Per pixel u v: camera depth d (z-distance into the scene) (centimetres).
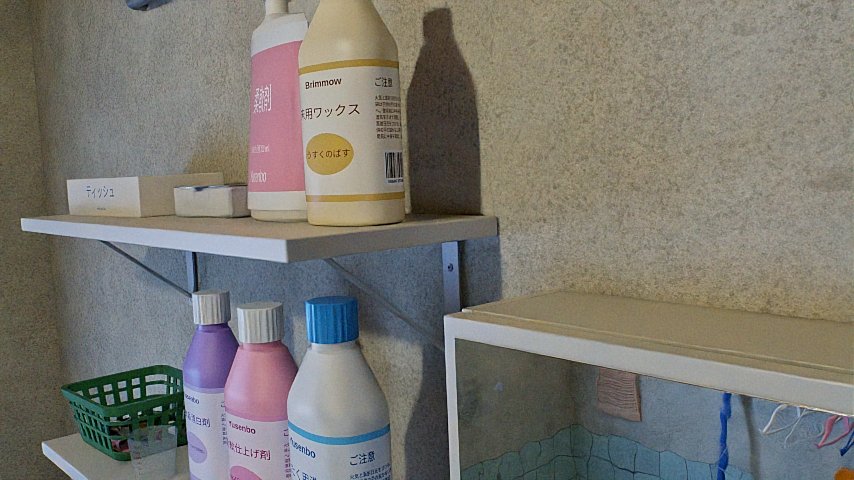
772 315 51.0
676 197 56.3
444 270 75.0
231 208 83.0
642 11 56.9
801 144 49.4
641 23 57.1
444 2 72.3
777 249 51.2
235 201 83.3
